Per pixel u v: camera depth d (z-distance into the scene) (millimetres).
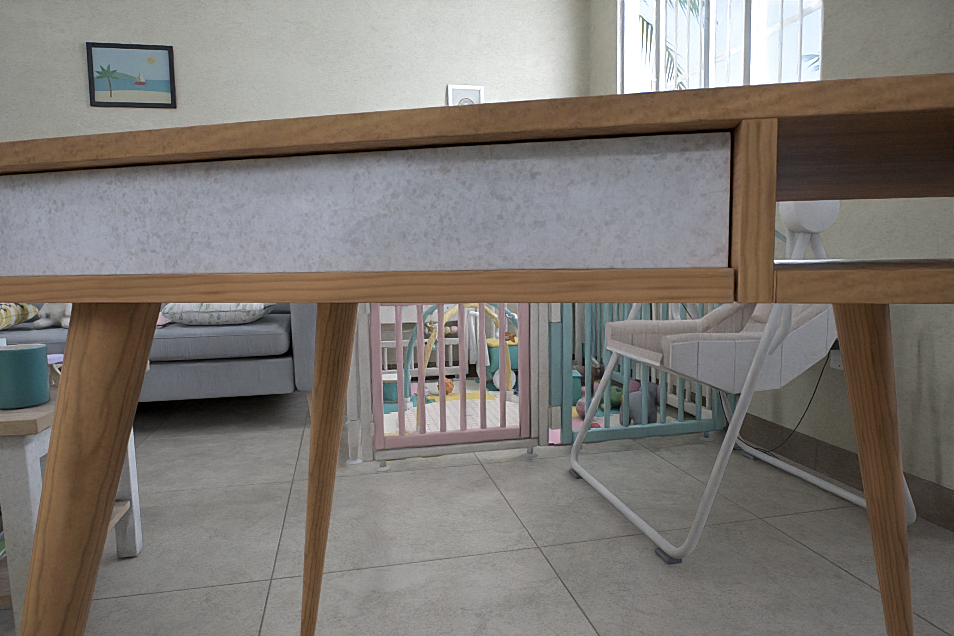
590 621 1124
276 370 2417
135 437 2356
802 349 1481
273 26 3058
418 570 1319
